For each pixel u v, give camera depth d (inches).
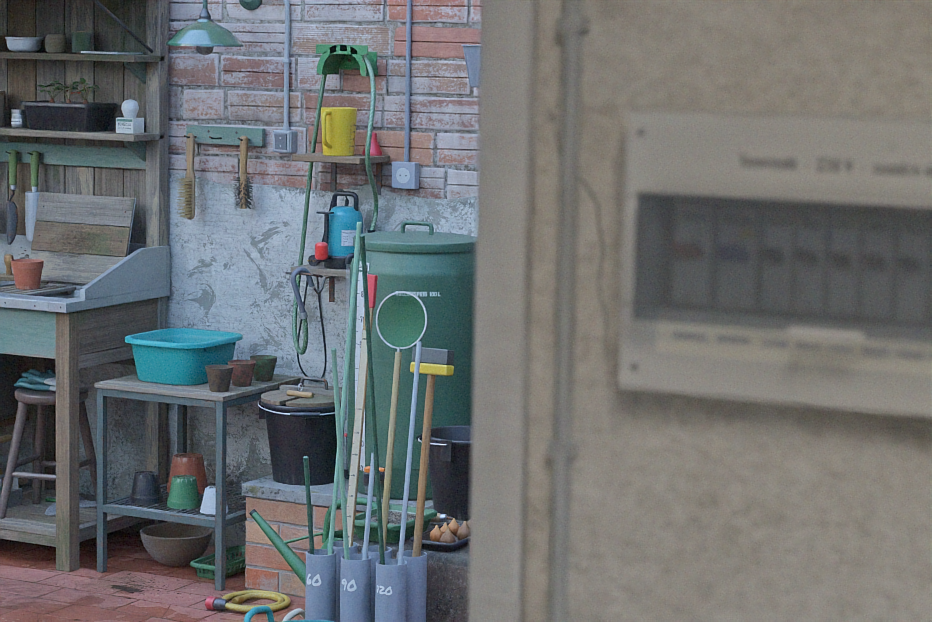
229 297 297.04
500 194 79.38
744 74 75.36
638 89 77.14
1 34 307.94
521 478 80.26
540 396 79.99
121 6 298.46
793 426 75.76
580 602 80.10
